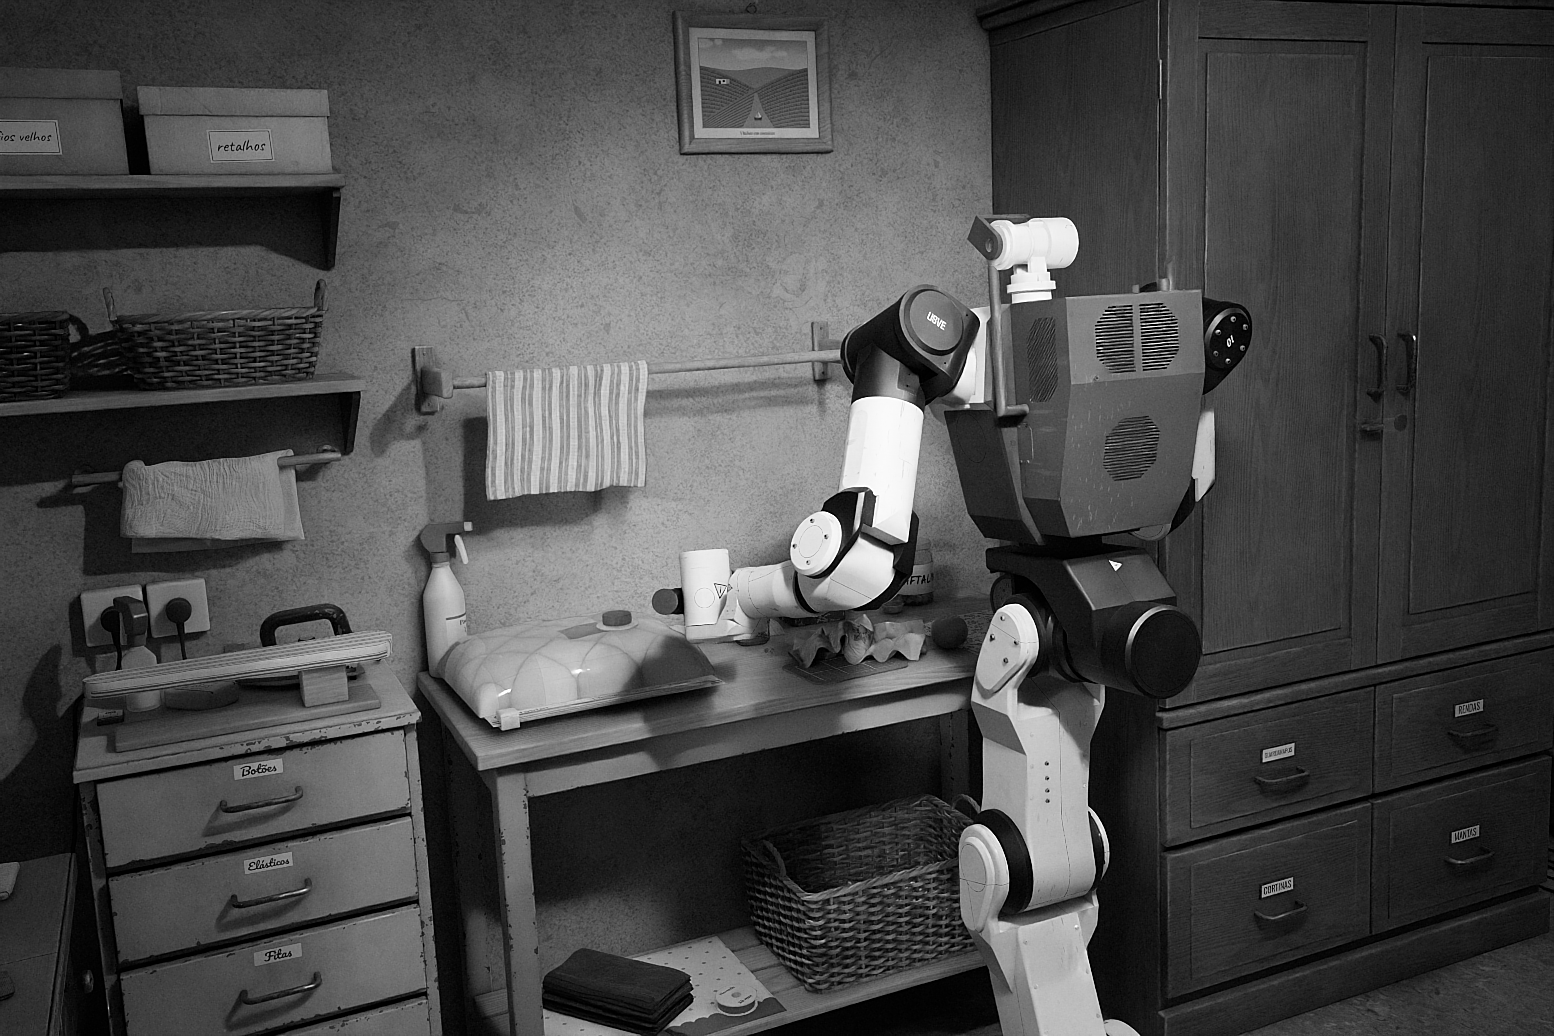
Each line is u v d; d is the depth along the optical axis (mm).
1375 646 2598
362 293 2242
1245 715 2483
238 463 2123
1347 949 2703
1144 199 2308
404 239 2258
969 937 2458
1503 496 2692
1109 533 1751
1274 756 2519
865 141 2584
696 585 1772
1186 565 2381
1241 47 2292
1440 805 2724
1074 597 1674
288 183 1979
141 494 2061
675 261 2458
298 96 1979
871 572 1596
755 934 2570
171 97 1916
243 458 2136
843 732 2219
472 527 2306
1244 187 2327
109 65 2053
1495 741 2767
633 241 2421
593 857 2542
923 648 2302
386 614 2325
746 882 2552
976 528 2802
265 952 1920
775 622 2561
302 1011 1953
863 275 2619
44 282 2054
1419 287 2529
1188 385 1652
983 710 1876
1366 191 2439
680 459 2511
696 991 2376
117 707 2030
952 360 1622
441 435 2324
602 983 2307
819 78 2516
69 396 1952
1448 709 2699
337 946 1961
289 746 1909
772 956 2485
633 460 2286
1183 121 2254
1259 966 2578
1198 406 1669
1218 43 2271
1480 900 2814
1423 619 2652
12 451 2065
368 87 2205
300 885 1928
